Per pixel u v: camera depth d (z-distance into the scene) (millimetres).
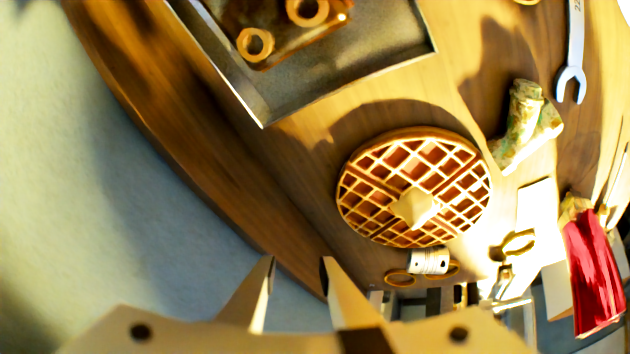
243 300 86
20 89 58
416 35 126
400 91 163
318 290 309
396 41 134
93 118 123
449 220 222
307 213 311
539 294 1563
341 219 300
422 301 2620
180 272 171
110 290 112
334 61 159
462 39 117
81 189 110
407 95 164
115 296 114
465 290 524
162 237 165
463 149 161
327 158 233
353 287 102
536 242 211
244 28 114
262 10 104
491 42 108
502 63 114
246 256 241
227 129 228
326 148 225
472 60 124
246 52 121
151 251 153
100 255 114
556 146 130
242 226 221
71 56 98
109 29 115
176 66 180
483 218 226
